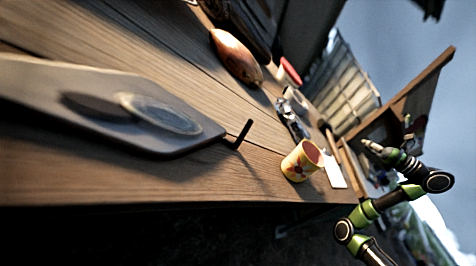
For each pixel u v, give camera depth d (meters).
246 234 0.830
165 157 0.168
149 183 0.158
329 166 0.568
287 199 0.286
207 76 0.290
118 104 0.158
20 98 0.137
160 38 0.263
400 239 3.235
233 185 0.213
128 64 0.209
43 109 0.139
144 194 0.153
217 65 0.329
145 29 0.254
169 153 0.166
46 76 0.150
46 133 0.146
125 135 0.153
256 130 0.316
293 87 0.592
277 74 0.574
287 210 1.165
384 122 0.920
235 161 0.235
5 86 0.137
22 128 0.142
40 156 0.139
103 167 0.149
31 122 0.146
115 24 0.228
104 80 0.169
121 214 0.603
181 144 0.177
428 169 0.320
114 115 0.152
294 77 0.558
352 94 0.936
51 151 0.142
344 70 1.022
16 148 0.136
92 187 0.141
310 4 1.514
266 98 0.426
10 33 0.169
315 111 0.835
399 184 0.375
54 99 0.145
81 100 0.146
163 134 0.171
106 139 0.150
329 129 0.745
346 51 1.041
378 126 0.938
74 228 0.553
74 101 0.144
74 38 0.192
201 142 0.194
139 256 0.583
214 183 0.195
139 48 0.230
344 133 1.024
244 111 0.317
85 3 0.220
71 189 0.136
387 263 0.327
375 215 0.400
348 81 0.975
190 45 0.302
